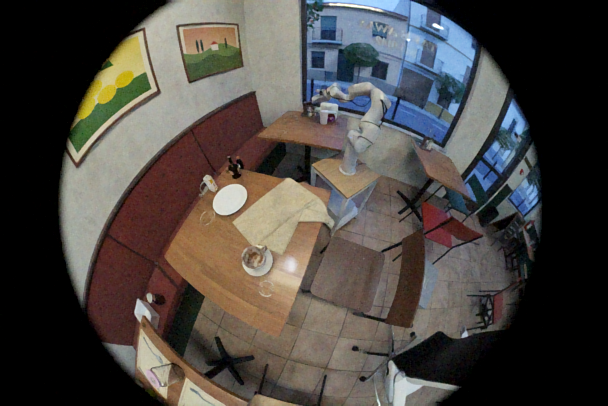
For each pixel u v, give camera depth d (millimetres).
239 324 881
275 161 1857
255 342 794
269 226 598
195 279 459
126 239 464
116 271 336
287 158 2072
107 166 288
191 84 674
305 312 972
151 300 468
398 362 323
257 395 279
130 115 334
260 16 557
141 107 387
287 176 1849
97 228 243
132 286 446
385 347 693
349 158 860
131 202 504
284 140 1035
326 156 2009
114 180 366
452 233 625
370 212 1516
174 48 314
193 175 1023
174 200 879
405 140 1331
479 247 1032
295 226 608
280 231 598
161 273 681
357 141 686
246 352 724
